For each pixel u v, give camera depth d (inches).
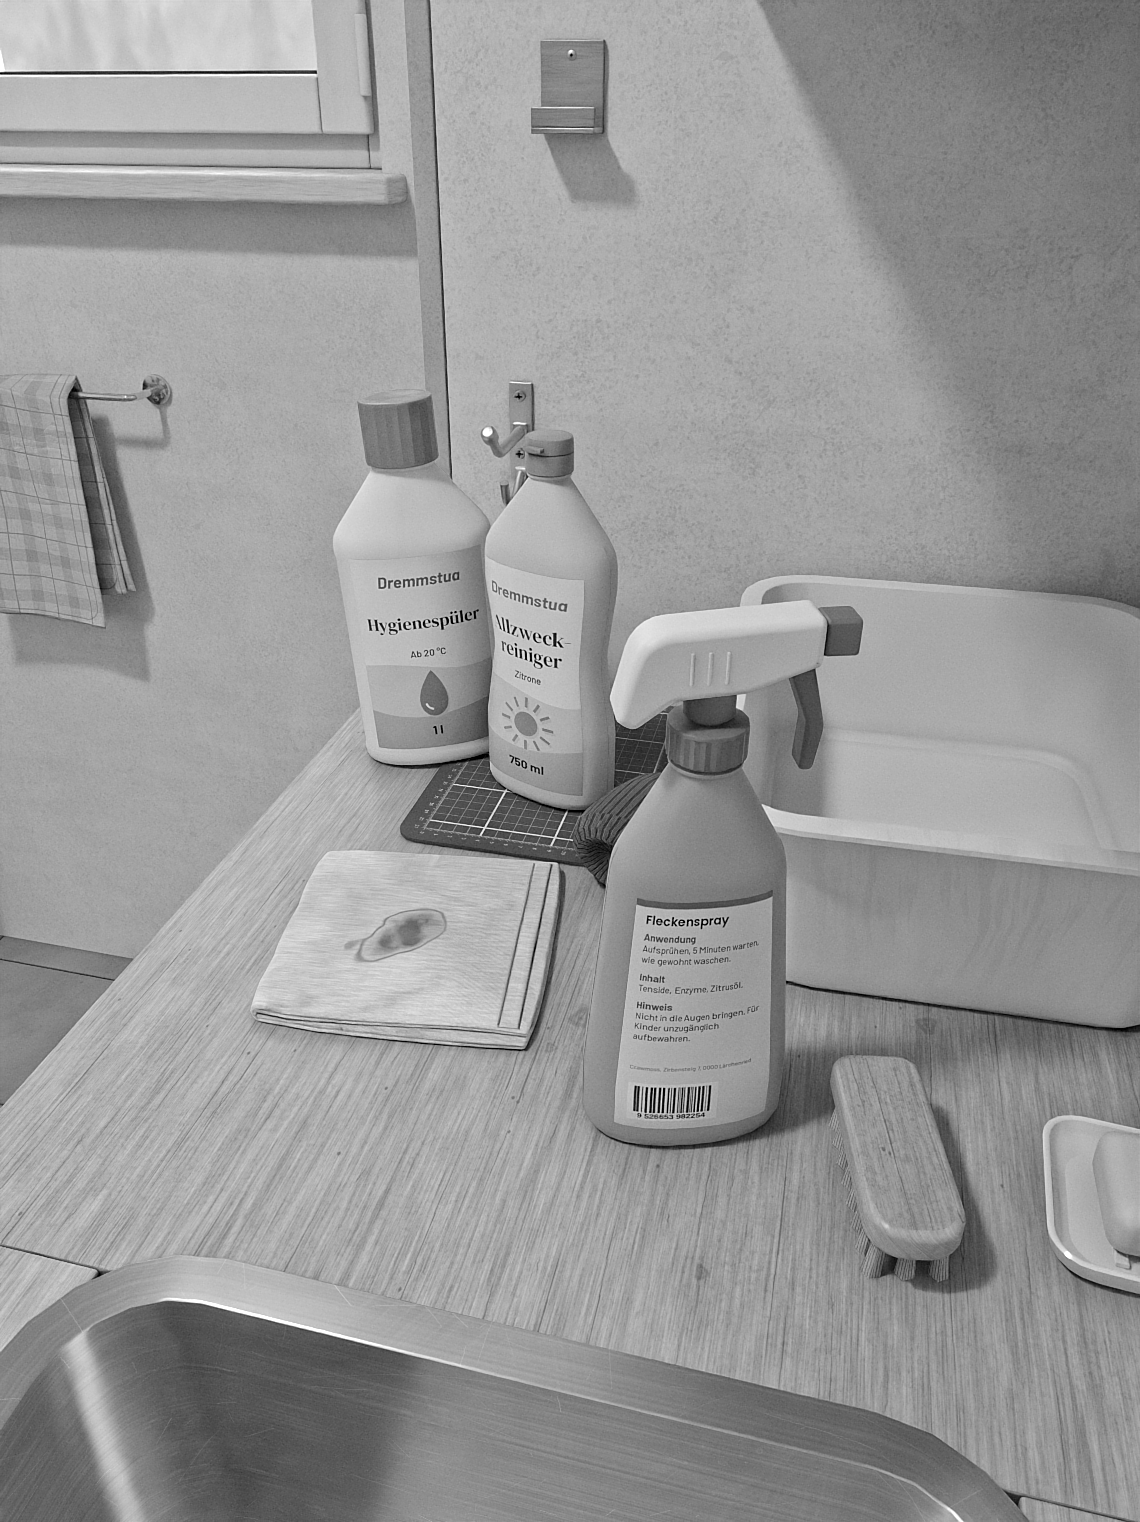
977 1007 24.66
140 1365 19.19
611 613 29.22
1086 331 30.26
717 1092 20.83
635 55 29.73
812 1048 23.88
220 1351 19.17
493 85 30.87
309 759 68.98
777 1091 21.73
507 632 30.09
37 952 82.10
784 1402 17.25
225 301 56.45
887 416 32.49
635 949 19.43
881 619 33.87
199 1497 20.99
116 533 62.57
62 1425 18.29
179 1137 21.76
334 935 26.46
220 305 56.62
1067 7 27.09
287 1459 20.15
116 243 56.38
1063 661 33.22
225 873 29.28
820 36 28.55
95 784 74.27
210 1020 24.56
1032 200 29.13
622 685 17.50
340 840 30.62
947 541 33.77
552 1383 17.50
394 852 29.52
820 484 33.87
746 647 17.11
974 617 33.30
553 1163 21.25
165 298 57.14
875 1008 24.95
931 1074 23.24
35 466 60.18
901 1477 16.32
